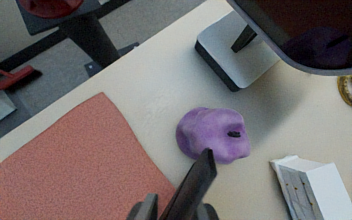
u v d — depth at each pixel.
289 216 0.240
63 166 0.229
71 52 1.228
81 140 0.239
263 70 0.251
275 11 0.132
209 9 0.320
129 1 1.381
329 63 0.122
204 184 0.064
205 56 0.275
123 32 1.304
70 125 0.242
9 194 0.216
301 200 0.206
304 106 0.285
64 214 0.215
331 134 0.276
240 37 0.219
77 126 0.243
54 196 0.219
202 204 0.078
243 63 0.251
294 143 0.267
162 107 0.265
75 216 0.216
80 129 0.242
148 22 1.345
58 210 0.216
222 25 0.265
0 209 0.211
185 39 0.299
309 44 0.126
